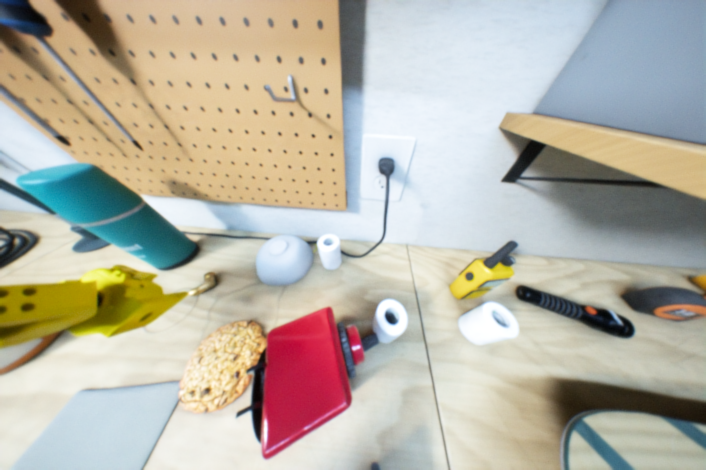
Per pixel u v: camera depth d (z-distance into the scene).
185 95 0.192
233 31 0.151
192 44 0.160
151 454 0.162
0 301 0.084
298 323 0.155
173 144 0.238
